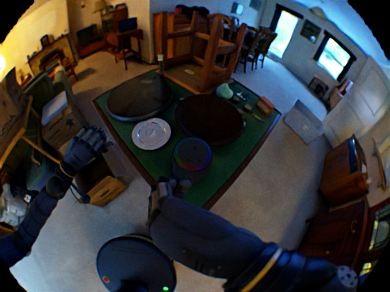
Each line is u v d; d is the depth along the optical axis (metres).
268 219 0.997
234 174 0.441
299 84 2.642
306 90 2.564
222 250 0.075
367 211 0.260
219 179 0.429
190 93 0.624
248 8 1.929
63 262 0.534
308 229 0.831
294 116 1.458
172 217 0.098
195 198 0.393
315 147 1.515
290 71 3.071
